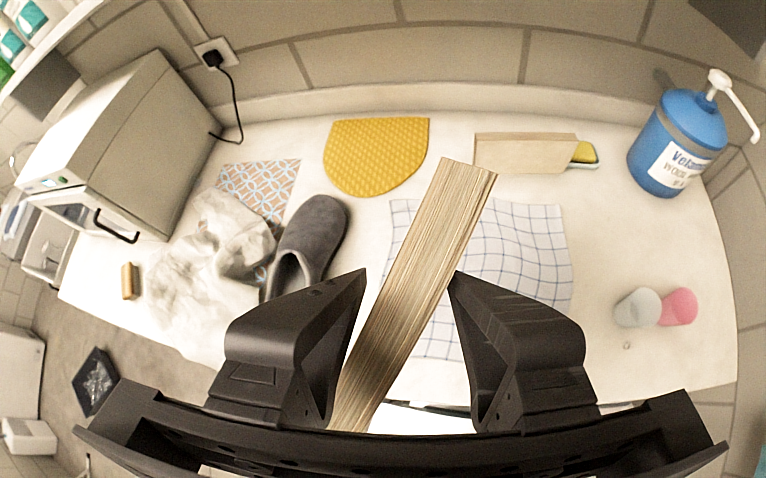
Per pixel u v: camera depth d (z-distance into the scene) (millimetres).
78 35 421
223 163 713
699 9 208
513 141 457
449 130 621
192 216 657
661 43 334
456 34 472
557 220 491
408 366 441
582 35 397
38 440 1091
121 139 475
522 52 477
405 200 564
